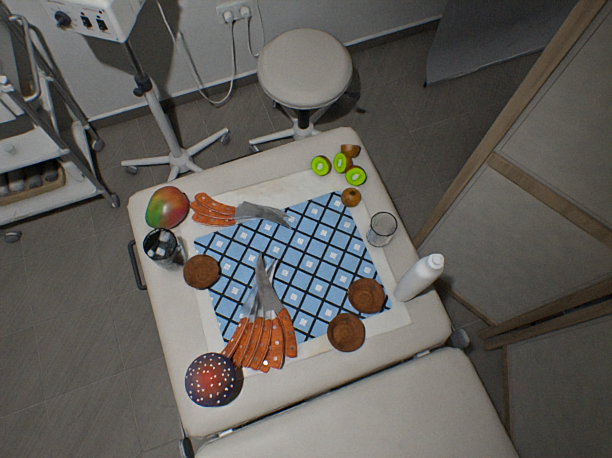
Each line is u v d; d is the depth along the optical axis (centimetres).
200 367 96.4
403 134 214.7
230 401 105.6
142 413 169.4
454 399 105.8
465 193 119.0
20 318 182.7
